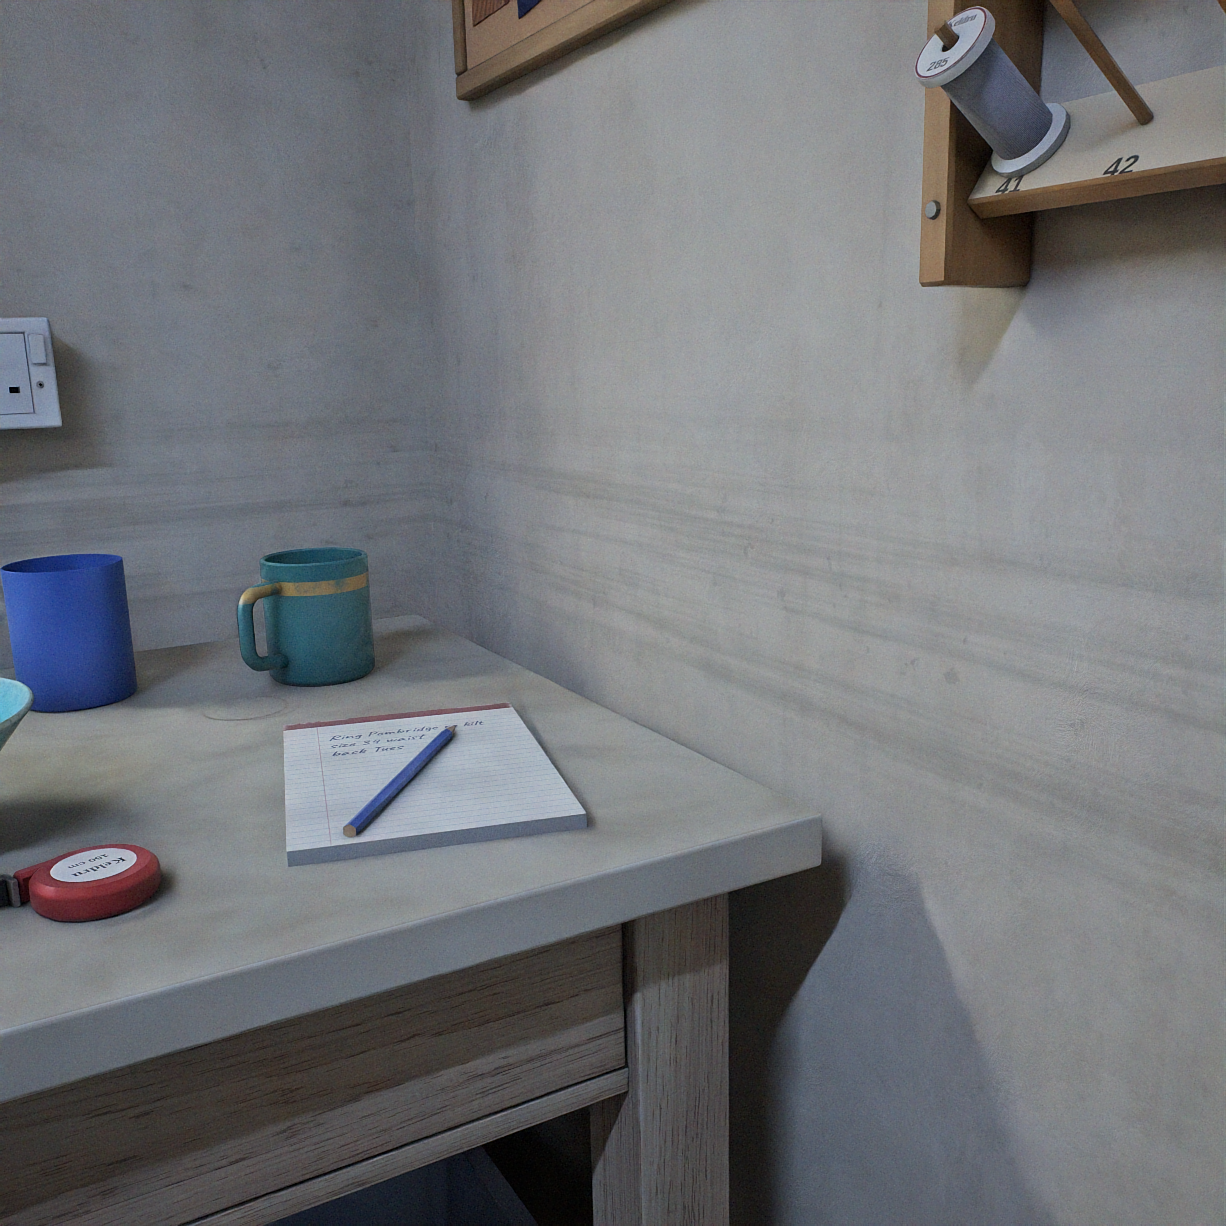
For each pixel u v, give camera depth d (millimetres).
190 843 595
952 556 566
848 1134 699
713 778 668
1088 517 495
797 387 650
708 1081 655
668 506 783
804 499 658
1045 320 501
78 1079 448
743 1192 813
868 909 656
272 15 1013
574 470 892
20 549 991
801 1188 750
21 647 822
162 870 564
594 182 811
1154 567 471
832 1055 703
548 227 878
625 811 623
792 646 685
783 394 662
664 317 757
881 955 651
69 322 979
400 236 1102
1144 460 469
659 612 810
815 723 675
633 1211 657
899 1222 668
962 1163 615
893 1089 657
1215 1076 477
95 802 655
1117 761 499
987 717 560
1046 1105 559
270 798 654
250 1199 544
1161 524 466
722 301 700
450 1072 581
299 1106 544
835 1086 704
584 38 778
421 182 1080
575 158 830
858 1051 680
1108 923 514
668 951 624
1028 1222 579
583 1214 1063
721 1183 674
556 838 590
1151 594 474
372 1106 563
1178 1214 502
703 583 758
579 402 871
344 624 874
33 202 951
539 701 826
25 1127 484
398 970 507
